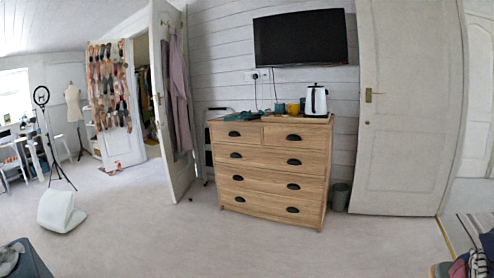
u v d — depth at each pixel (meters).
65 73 2.865
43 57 2.345
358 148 1.327
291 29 1.353
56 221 1.087
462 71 0.879
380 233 1.175
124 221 1.457
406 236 1.068
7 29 1.006
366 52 1.141
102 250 1.071
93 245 1.098
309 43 1.328
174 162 1.814
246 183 1.480
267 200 1.438
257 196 1.468
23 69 2.041
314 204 1.280
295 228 1.395
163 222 1.496
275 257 1.128
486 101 1.248
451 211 1.136
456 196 1.297
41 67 2.351
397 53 1.052
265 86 1.710
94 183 2.137
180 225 1.470
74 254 0.951
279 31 1.395
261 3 1.516
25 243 0.519
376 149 1.278
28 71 2.104
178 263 1.073
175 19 1.759
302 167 1.254
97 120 2.197
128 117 2.436
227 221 1.530
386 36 1.052
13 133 1.943
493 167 1.289
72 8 1.456
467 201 1.164
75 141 3.247
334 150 1.587
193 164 2.279
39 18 1.263
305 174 1.255
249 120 1.367
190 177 2.166
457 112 0.940
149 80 3.960
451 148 1.010
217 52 1.825
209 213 1.643
